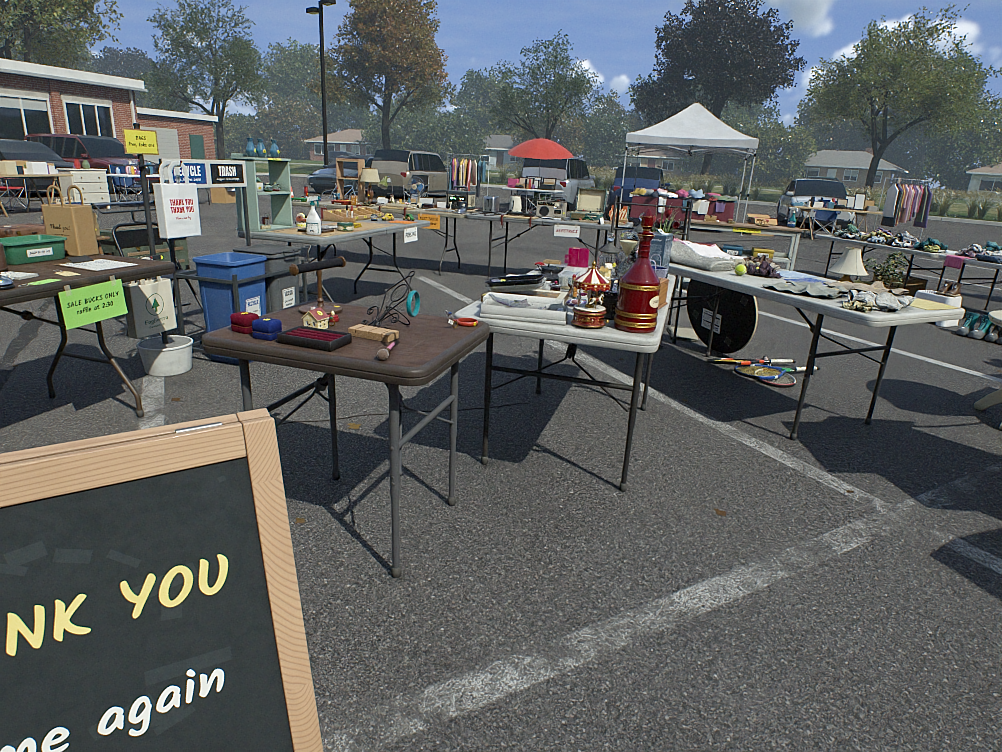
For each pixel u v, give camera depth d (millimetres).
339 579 1892
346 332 1913
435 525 2206
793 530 2289
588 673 1585
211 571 850
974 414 3592
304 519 2194
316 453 2693
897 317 2646
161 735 827
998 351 5101
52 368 3047
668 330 5128
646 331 2090
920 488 2658
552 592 1887
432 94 45612
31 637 733
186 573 831
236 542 866
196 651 846
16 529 717
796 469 2781
